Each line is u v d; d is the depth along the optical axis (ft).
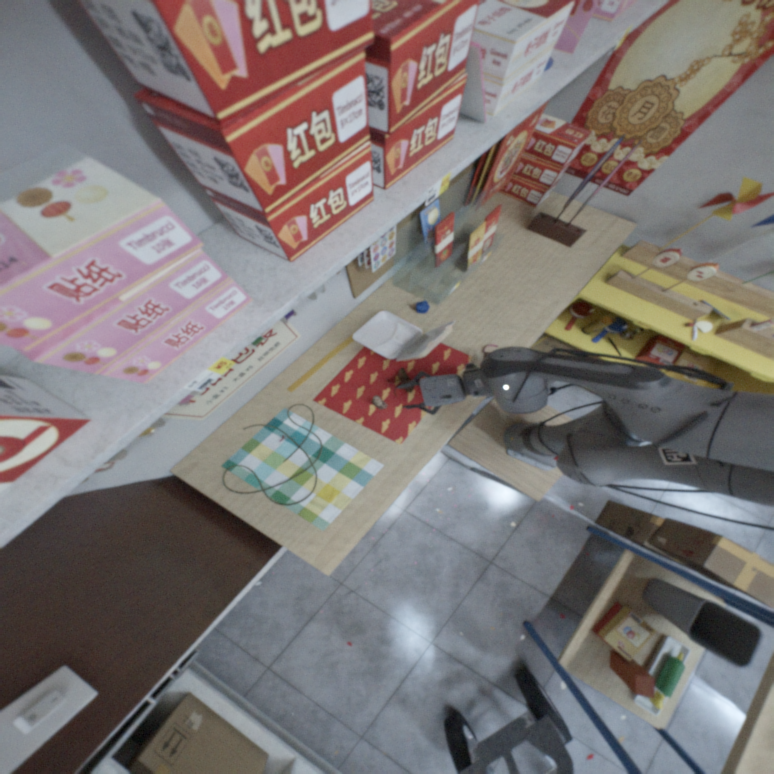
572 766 2.970
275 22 0.601
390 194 1.295
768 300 3.251
